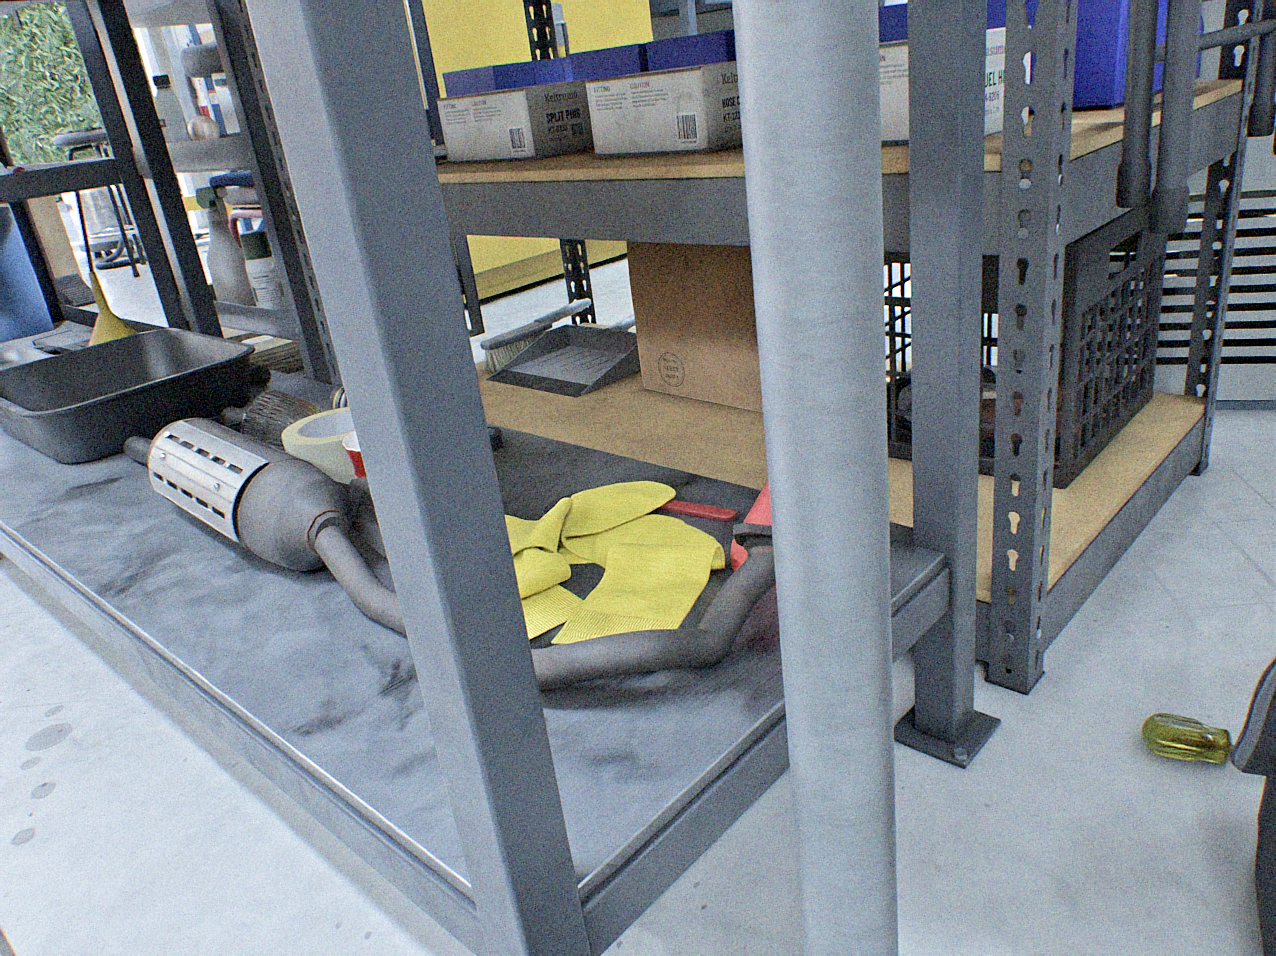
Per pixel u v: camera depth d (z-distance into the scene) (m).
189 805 0.911
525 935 0.469
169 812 0.905
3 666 1.199
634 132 1.111
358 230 0.335
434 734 0.449
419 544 0.389
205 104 5.581
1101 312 1.289
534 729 0.447
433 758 0.621
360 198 0.333
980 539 0.996
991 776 0.819
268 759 0.680
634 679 0.674
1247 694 0.875
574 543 0.866
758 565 0.689
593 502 0.940
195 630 0.816
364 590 0.790
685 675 0.671
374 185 0.336
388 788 0.600
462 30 2.548
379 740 0.646
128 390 1.260
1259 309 1.634
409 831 0.562
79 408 1.220
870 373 0.244
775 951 0.687
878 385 0.247
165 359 1.613
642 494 0.945
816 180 0.222
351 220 0.334
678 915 0.726
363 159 0.331
